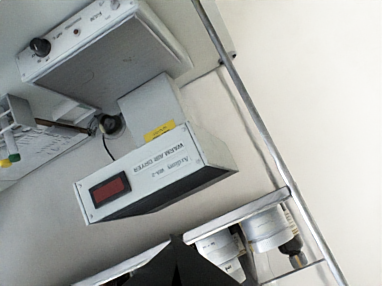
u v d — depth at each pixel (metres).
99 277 0.432
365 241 0.741
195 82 0.906
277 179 0.813
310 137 0.800
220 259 0.409
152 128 0.646
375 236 0.736
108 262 0.928
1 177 0.929
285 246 0.540
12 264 1.026
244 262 0.475
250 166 0.836
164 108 0.643
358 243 0.745
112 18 0.463
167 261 0.111
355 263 0.742
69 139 0.887
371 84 0.771
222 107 0.875
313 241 0.773
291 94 0.825
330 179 0.777
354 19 0.798
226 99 0.874
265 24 0.864
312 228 0.361
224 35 0.737
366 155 0.759
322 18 0.821
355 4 0.801
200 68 0.837
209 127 0.880
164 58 0.603
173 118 0.635
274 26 0.856
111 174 0.461
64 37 0.485
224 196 0.848
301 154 0.802
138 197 0.444
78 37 0.477
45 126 0.765
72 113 0.726
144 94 0.659
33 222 1.019
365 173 0.755
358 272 0.739
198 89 0.901
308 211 0.365
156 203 0.571
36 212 1.020
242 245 0.483
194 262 0.109
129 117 0.664
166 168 0.436
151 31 0.509
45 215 1.009
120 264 0.424
